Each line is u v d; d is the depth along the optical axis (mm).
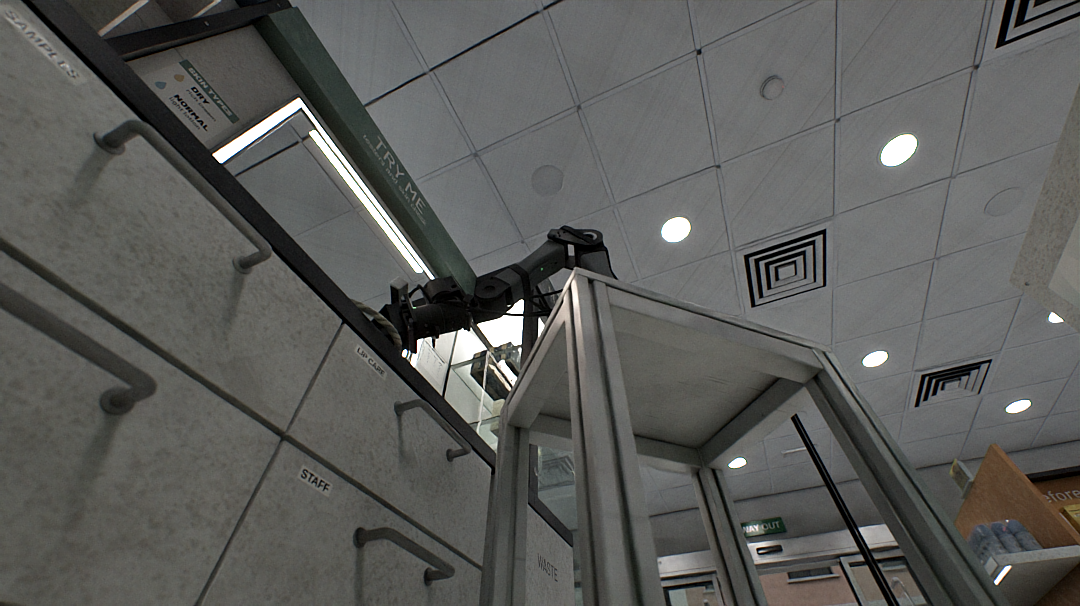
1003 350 3442
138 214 347
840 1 1944
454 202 2610
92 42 352
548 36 2041
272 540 366
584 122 2296
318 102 1399
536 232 2745
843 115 2269
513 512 569
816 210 2635
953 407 3947
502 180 2516
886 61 2102
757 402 664
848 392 540
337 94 1451
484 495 712
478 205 2622
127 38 845
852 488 4799
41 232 287
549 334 560
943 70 2127
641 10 1971
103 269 313
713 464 730
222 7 1166
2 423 245
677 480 4871
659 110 2257
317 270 511
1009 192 2547
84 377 284
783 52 2079
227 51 1135
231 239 418
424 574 523
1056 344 3400
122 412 296
